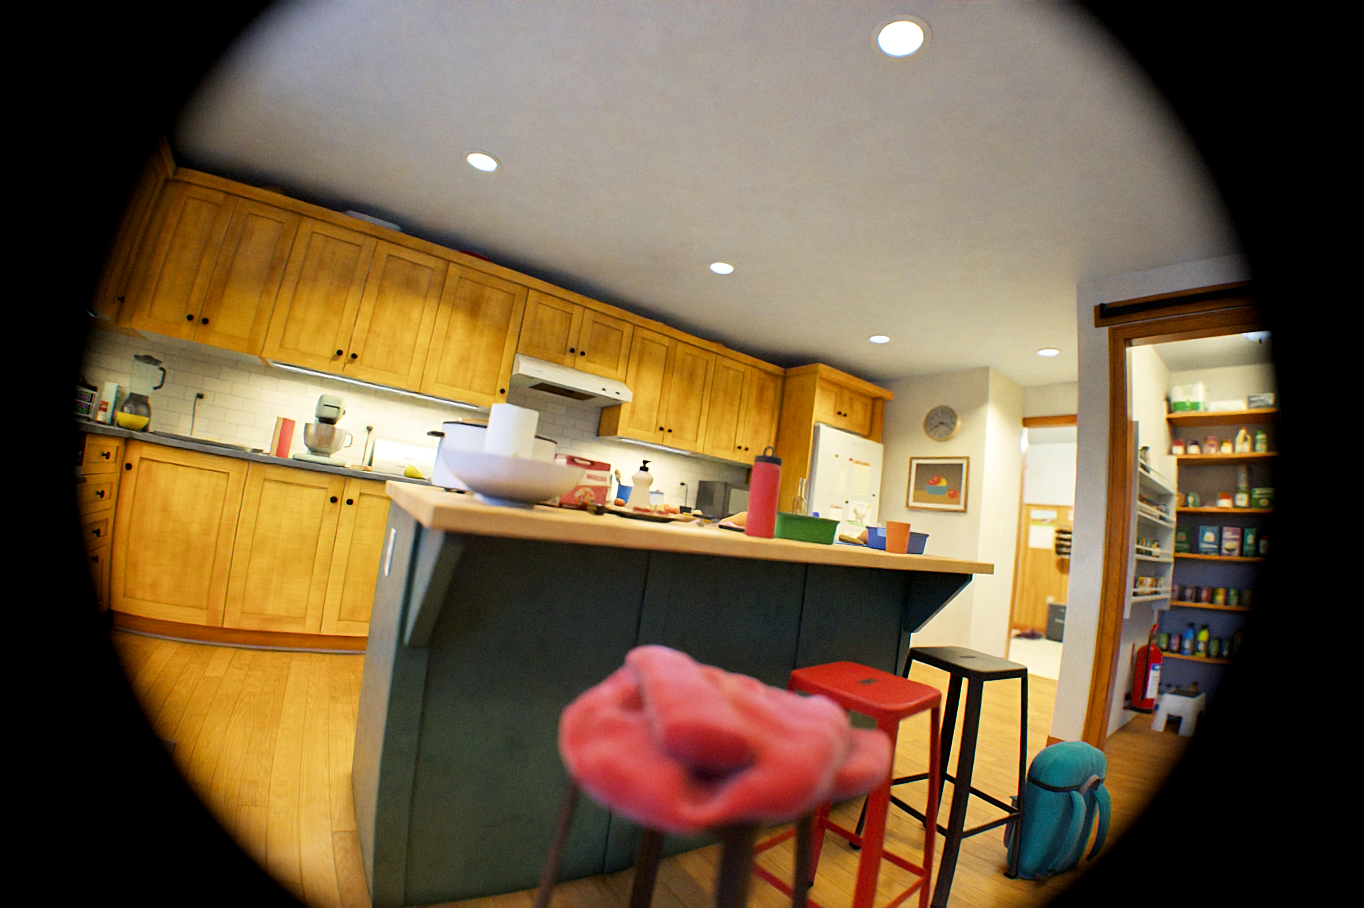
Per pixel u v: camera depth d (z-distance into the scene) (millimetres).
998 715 2791
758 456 1329
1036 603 5997
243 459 2165
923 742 2324
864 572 1785
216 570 2080
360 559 2430
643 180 2300
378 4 1431
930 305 3103
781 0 1328
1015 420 4180
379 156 2300
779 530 1452
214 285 2309
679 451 3892
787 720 610
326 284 2612
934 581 1840
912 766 2048
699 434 3912
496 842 1068
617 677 718
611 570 1256
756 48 1512
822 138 1870
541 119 1967
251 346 2406
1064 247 2239
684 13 1418
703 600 1404
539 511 1003
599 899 1104
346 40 1585
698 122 1886
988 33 1289
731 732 519
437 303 2924
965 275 2678
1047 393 4130
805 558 1214
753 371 4235
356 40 1587
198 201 2256
